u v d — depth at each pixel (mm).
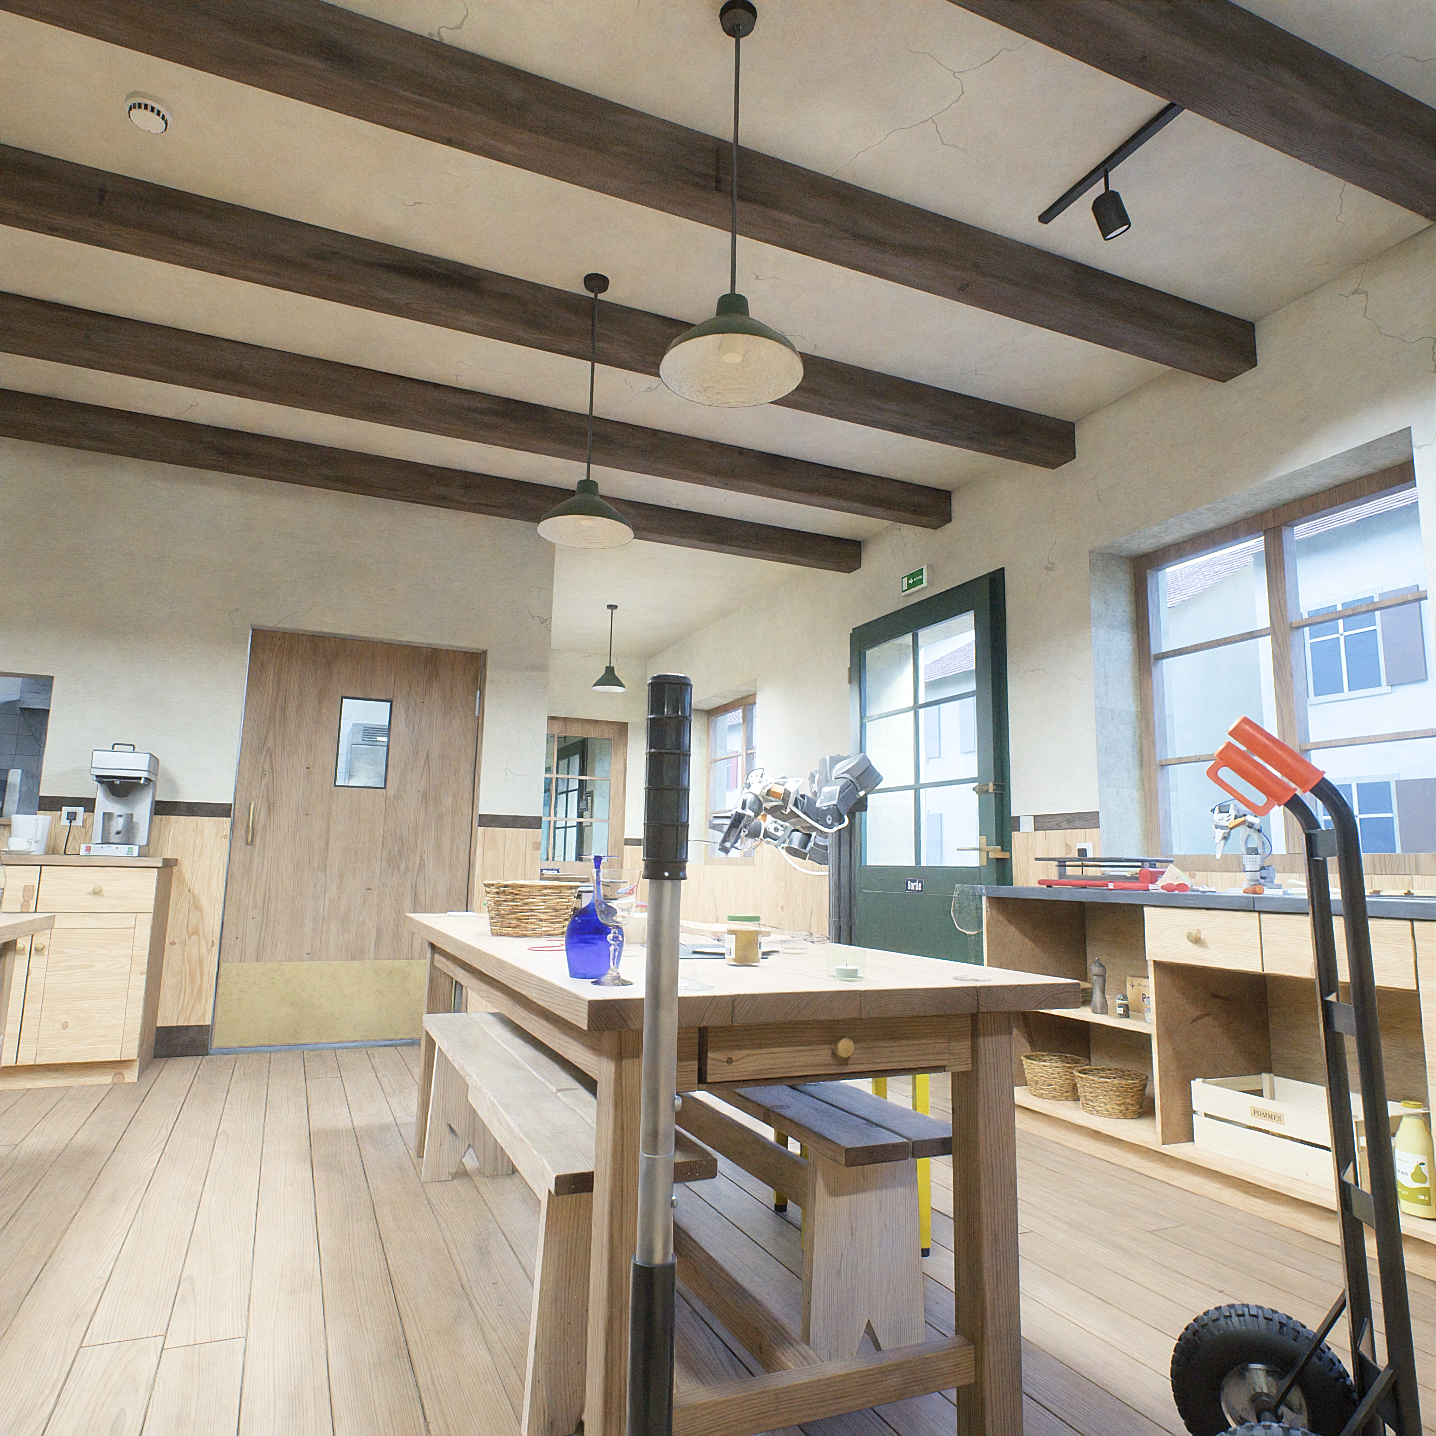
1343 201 2832
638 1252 882
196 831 4664
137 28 2129
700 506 5327
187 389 4121
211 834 4686
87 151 2740
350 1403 1658
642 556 6205
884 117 2554
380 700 5141
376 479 4721
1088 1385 1769
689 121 2582
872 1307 1805
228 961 4691
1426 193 2552
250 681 4897
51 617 4542
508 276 3270
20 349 3495
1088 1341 1936
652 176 2551
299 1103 3694
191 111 2585
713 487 4628
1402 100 2423
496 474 4950
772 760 6678
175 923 4576
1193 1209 2726
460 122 2379
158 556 4757
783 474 4634
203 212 2903
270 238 2972
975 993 1527
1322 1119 2578
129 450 4345
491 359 3823
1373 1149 1225
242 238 2938
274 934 4786
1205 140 2610
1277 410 3347
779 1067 1464
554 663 8913
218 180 2846
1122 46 2121
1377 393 3033
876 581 5635
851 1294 1792
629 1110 1369
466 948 2135
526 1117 1823
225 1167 2910
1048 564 4328
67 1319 1936
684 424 4347
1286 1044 3116
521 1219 2536
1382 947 2366
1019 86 2444
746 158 2661
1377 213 2880
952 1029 1620
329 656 5064
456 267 3199
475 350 3758
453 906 5144
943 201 2869
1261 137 2372
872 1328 1803
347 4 2252
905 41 2319
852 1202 1817
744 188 2645
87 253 3205
